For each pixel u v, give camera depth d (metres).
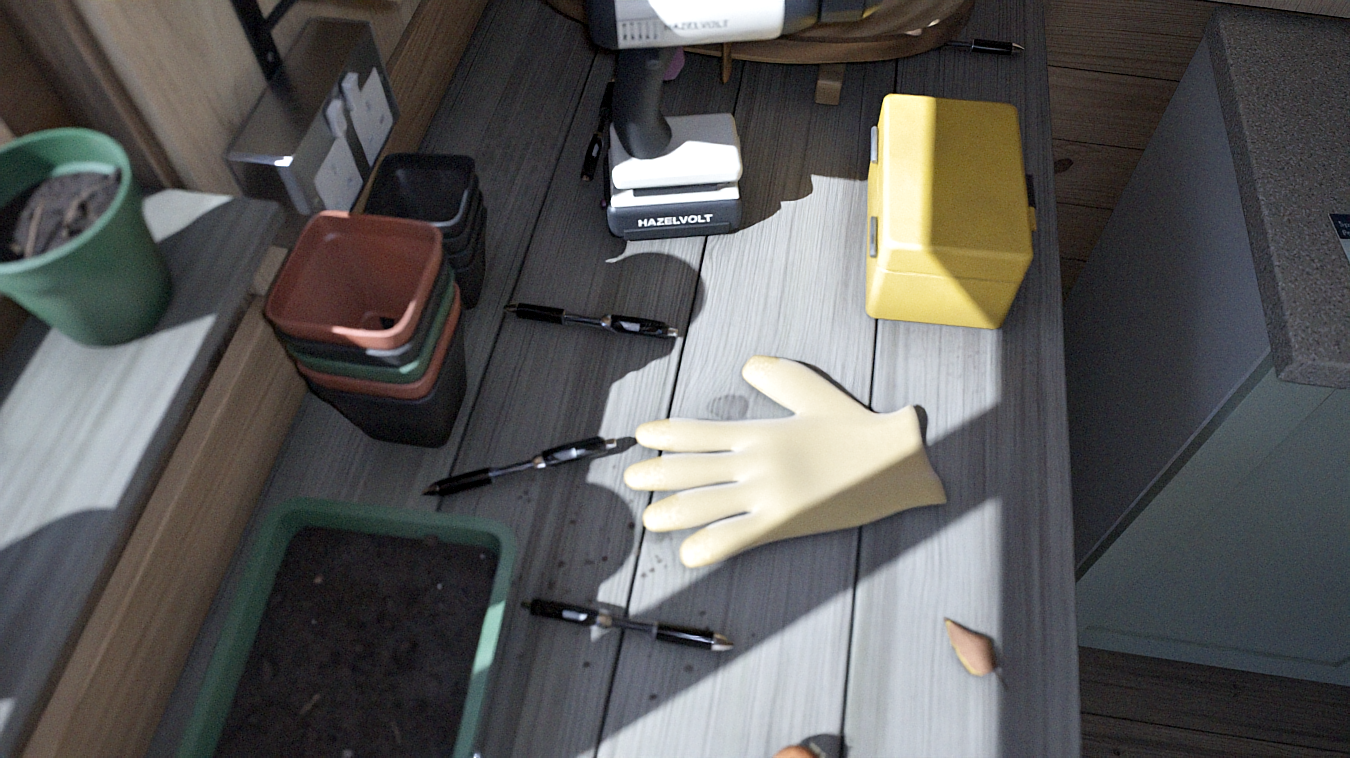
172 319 0.507
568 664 0.618
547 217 0.831
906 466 0.687
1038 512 0.671
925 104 0.771
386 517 0.615
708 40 0.663
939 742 0.587
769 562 0.654
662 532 0.668
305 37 0.653
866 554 0.656
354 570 0.615
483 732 0.595
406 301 0.666
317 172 0.621
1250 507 1.020
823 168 0.858
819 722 0.595
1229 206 0.932
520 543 0.665
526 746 0.590
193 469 0.601
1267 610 1.225
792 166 0.860
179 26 0.534
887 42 0.784
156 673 0.589
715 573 0.651
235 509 0.656
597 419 0.719
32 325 0.507
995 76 0.924
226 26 0.577
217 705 0.557
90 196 0.466
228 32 0.580
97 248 0.436
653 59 0.668
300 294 0.604
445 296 0.622
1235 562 1.131
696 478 0.672
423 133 0.885
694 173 0.758
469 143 0.883
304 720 0.564
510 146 0.880
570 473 0.694
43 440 0.467
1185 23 1.118
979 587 0.642
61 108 0.512
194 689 0.611
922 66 0.933
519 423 0.718
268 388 0.678
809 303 0.775
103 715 0.542
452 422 0.705
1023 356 0.744
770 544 0.661
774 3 0.640
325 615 0.598
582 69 0.937
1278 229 0.838
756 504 0.662
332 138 0.634
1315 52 0.972
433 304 0.606
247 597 0.587
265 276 0.664
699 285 0.787
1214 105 0.999
